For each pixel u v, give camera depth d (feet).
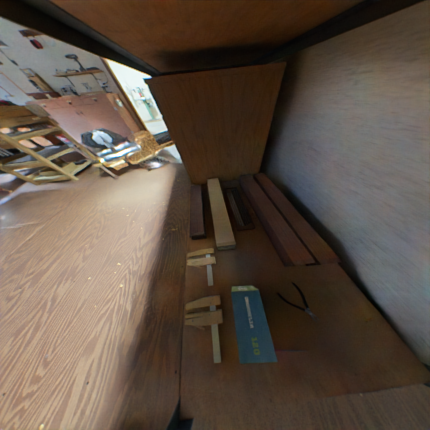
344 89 1.195
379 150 1.048
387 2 0.773
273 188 2.340
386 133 0.986
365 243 1.312
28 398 1.262
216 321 1.223
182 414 0.916
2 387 1.327
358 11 0.903
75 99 6.981
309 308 1.282
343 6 0.851
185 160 2.492
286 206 1.971
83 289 1.969
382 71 0.936
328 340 1.116
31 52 6.376
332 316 1.225
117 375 1.322
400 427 1.010
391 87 0.911
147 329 1.565
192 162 2.555
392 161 0.988
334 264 1.564
